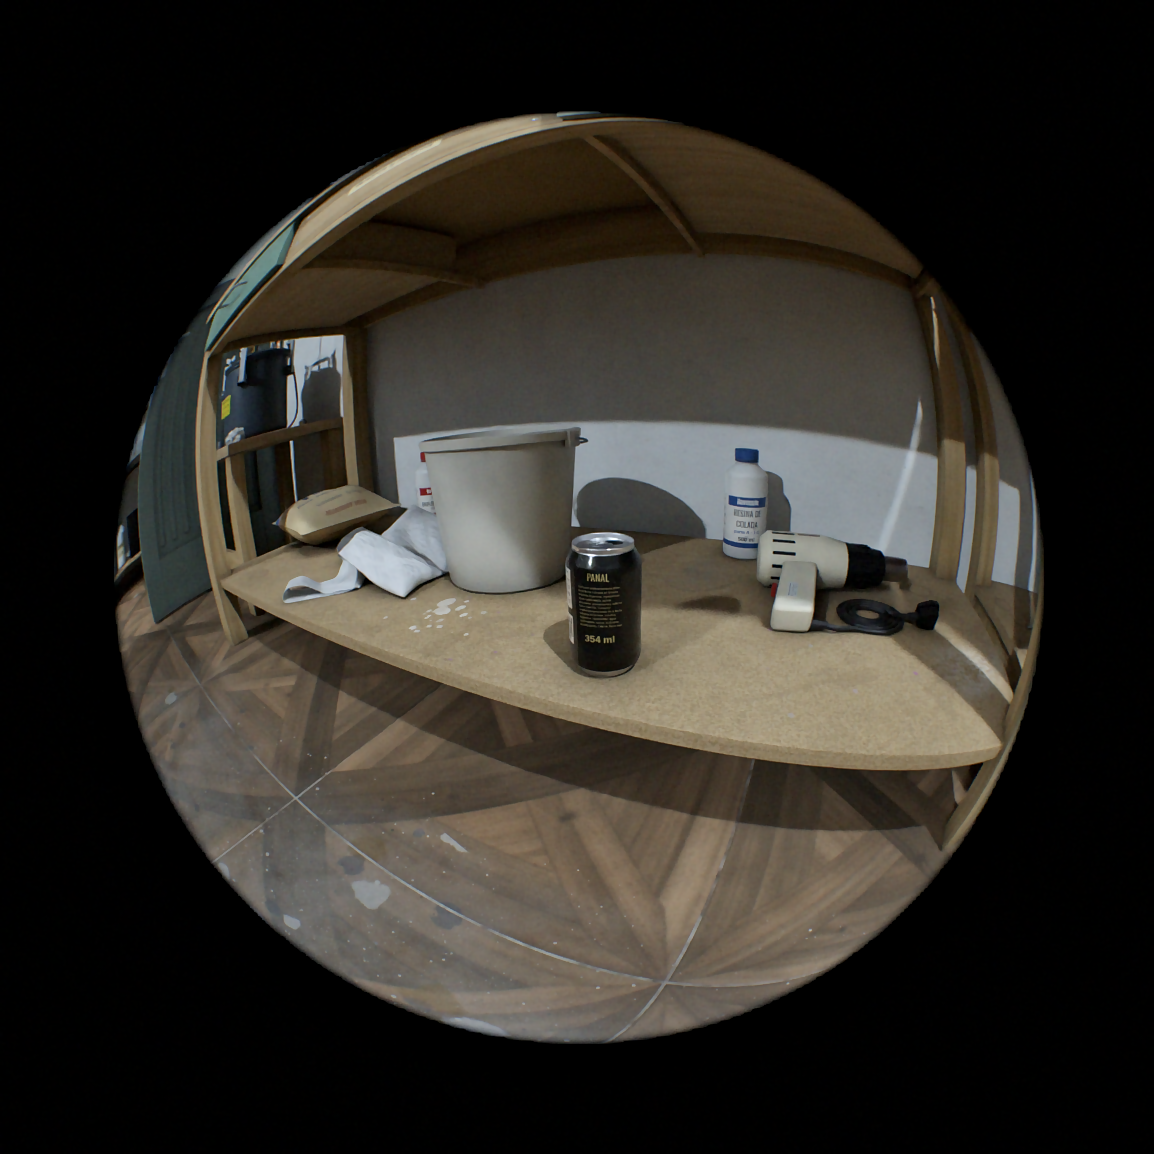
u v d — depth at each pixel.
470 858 0.387
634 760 0.532
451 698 0.669
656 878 0.359
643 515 0.902
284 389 1.004
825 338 0.622
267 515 1.423
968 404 0.496
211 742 0.478
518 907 0.329
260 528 1.395
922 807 0.336
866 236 0.309
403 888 0.335
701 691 0.393
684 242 0.615
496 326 0.889
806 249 0.517
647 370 0.796
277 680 0.688
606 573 0.381
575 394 0.874
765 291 0.637
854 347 0.601
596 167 0.435
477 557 0.602
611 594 0.388
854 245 0.377
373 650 0.495
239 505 0.868
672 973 0.240
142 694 0.500
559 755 0.548
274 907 0.229
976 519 0.547
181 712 0.521
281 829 0.367
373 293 0.724
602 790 0.486
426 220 0.584
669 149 0.245
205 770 0.409
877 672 0.380
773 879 0.328
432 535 0.755
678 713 0.366
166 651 0.728
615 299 0.765
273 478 1.424
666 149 0.246
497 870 0.374
